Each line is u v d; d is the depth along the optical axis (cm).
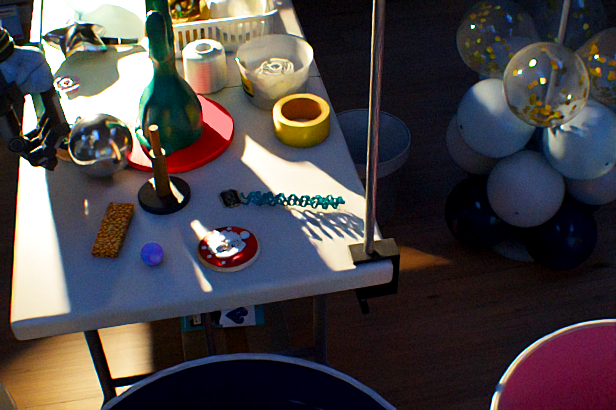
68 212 145.4
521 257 238.1
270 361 139.7
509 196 211.1
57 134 123.8
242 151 157.2
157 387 137.6
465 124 209.6
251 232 140.6
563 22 201.4
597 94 209.1
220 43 184.0
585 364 139.5
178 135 153.1
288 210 145.5
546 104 217.5
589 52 215.1
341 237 140.7
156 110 150.8
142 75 175.7
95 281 133.7
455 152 229.6
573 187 220.6
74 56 176.3
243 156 156.1
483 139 207.7
